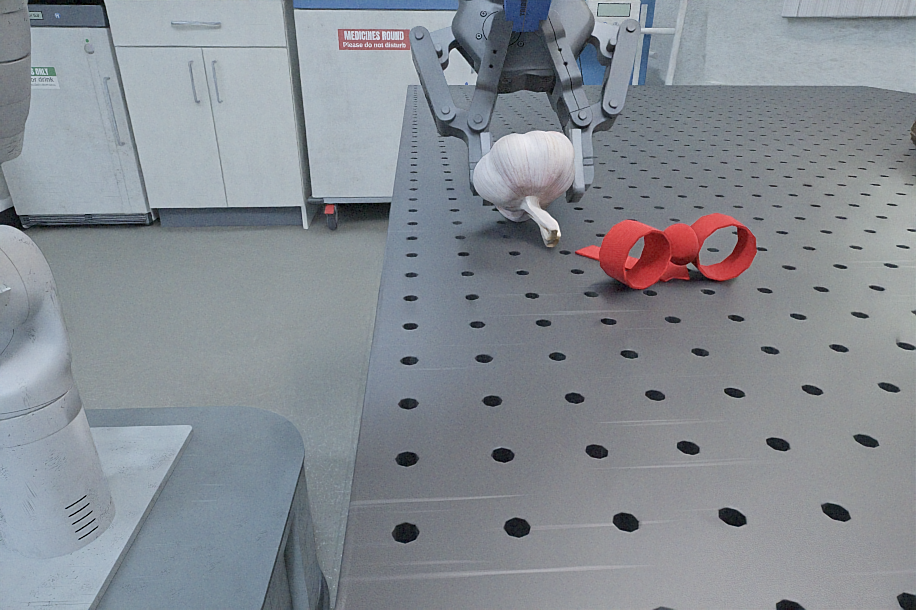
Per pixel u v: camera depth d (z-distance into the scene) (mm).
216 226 2565
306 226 2541
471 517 141
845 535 137
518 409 180
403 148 540
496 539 135
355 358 1579
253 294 1938
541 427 172
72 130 2315
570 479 153
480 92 341
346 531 137
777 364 205
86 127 2314
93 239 2403
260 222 2570
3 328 523
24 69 420
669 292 258
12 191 2396
